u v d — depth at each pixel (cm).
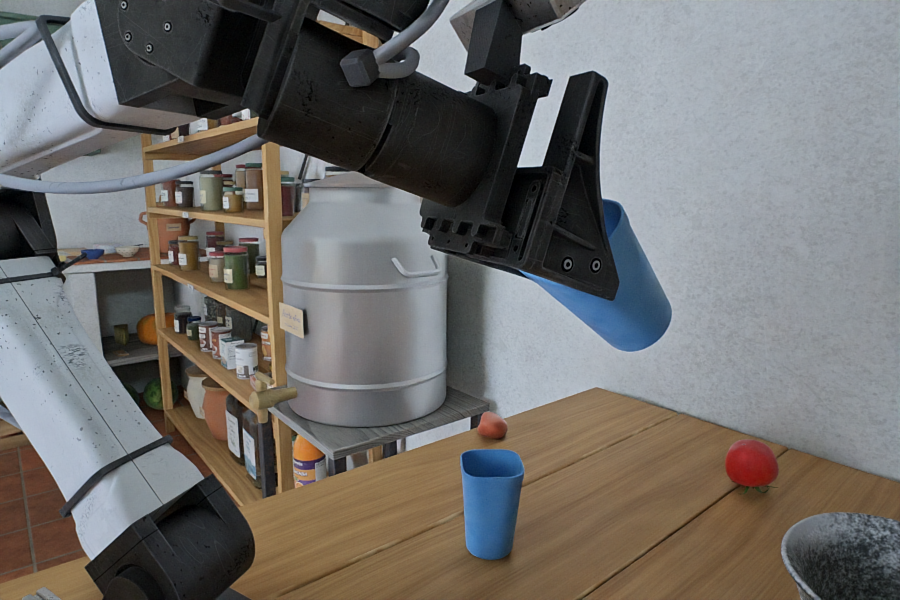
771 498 70.4
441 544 60.9
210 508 36.3
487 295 136.3
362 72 22.9
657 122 97.7
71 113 28.9
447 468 77.9
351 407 118.5
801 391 84.3
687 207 95.2
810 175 80.2
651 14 96.1
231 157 28.8
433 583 54.7
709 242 93.0
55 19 27.6
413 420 124.4
